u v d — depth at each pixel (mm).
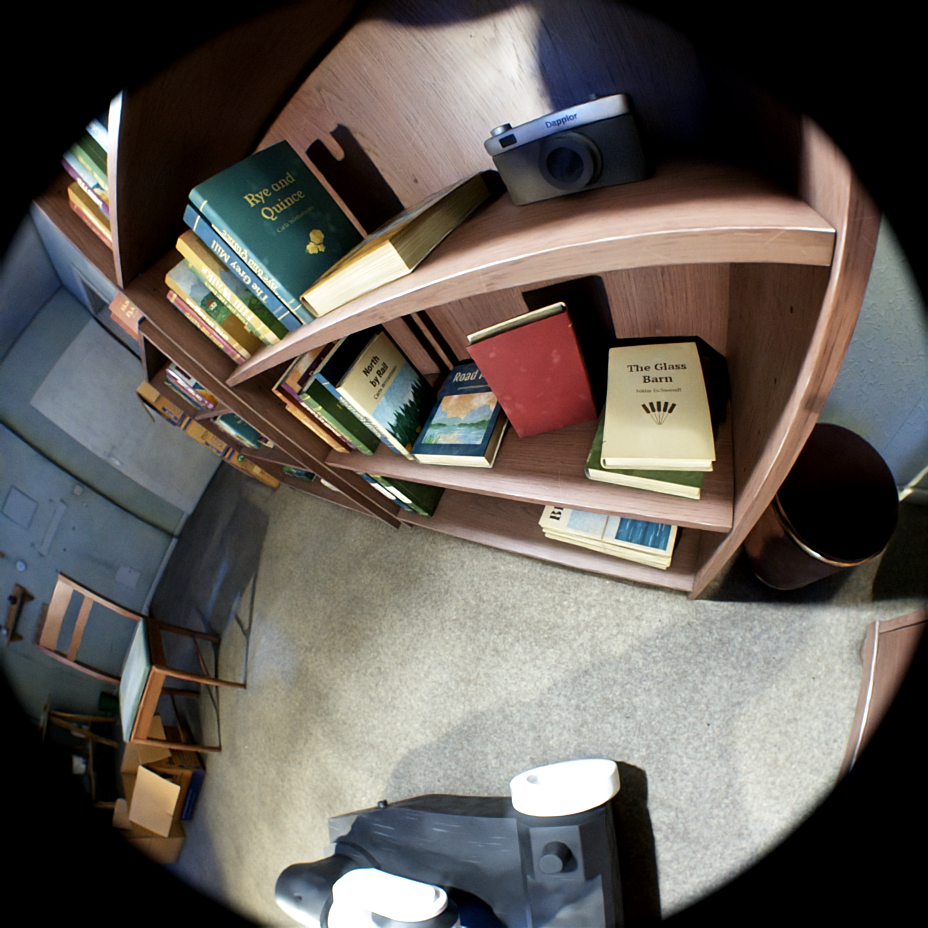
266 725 859
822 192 50
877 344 195
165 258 399
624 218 124
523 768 504
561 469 432
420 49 169
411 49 170
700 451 287
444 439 535
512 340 355
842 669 266
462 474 520
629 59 124
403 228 212
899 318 146
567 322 325
